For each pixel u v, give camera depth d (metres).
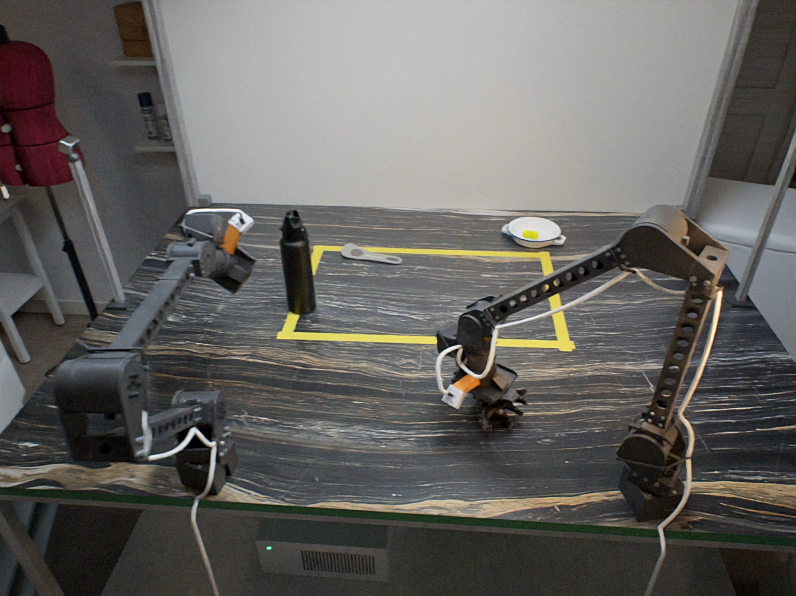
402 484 1.194
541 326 1.609
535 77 1.919
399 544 1.845
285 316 1.666
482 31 1.856
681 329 0.932
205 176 2.214
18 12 2.415
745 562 2.022
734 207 2.310
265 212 2.200
